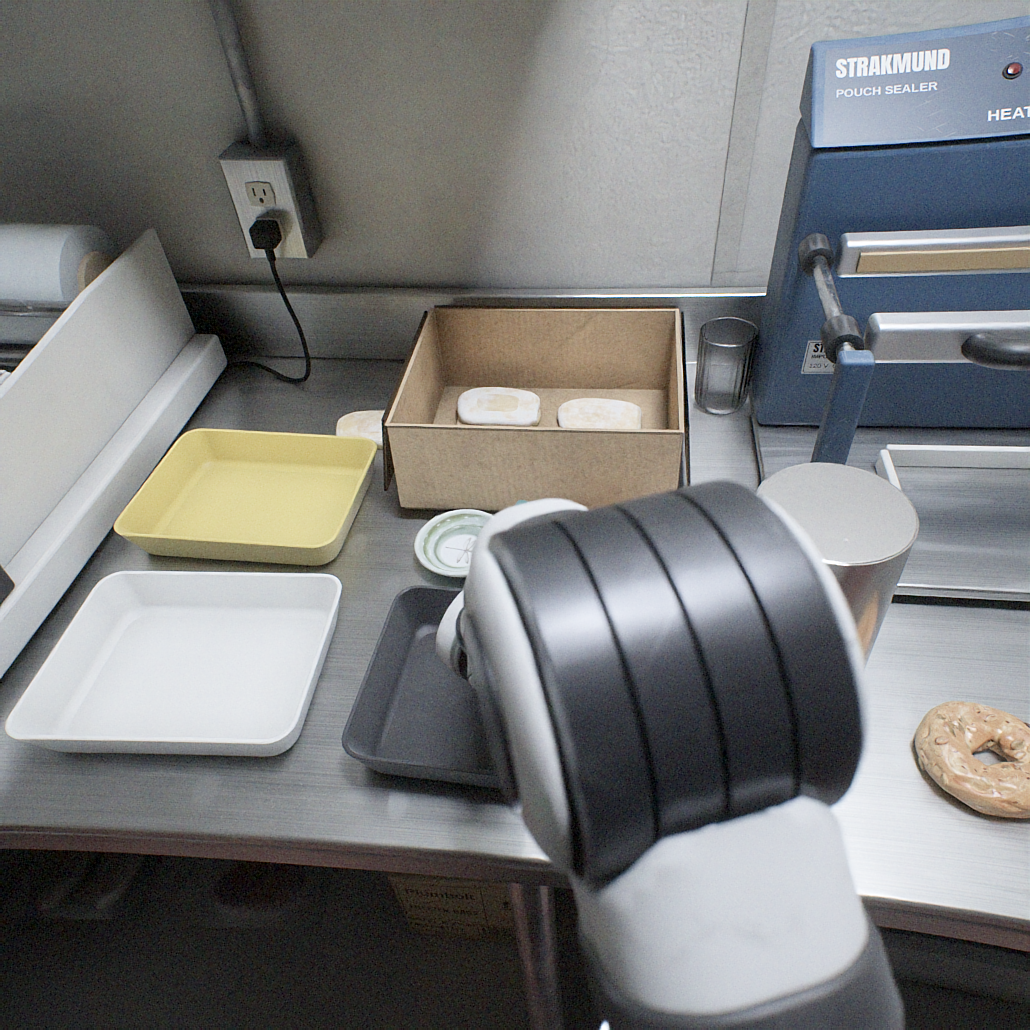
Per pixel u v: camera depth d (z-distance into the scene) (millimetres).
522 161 949
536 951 806
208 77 932
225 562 850
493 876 629
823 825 146
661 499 165
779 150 912
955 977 1083
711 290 1015
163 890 1269
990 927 576
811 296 811
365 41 886
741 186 939
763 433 917
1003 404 872
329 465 946
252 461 960
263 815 641
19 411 787
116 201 1046
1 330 940
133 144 994
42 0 909
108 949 1217
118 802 658
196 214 1044
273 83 926
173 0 887
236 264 1085
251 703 714
